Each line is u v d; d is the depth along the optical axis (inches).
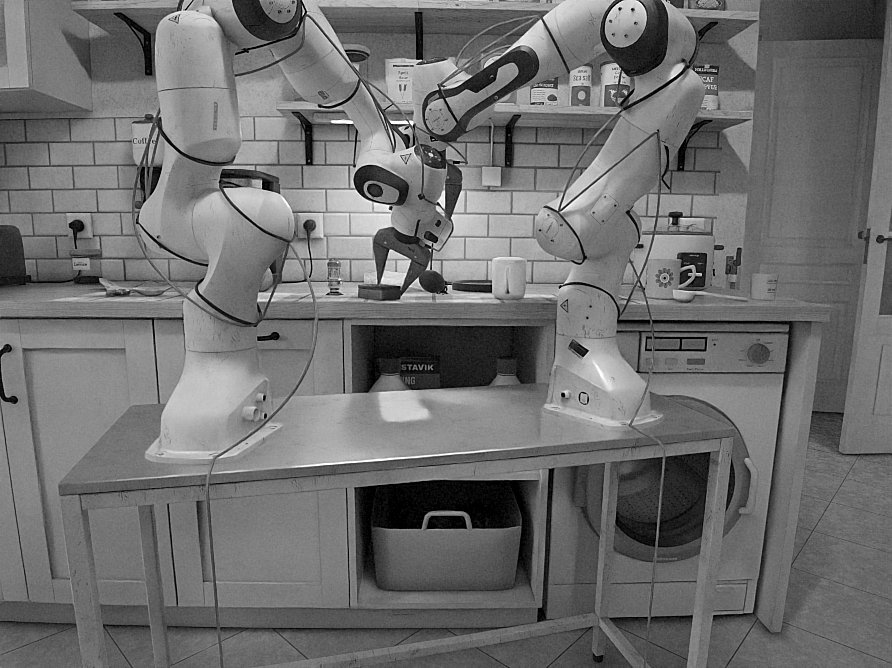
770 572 61.19
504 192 75.26
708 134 74.60
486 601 59.27
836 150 132.05
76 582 29.80
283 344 54.12
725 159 75.27
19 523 56.49
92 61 71.23
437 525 73.06
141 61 71.41
